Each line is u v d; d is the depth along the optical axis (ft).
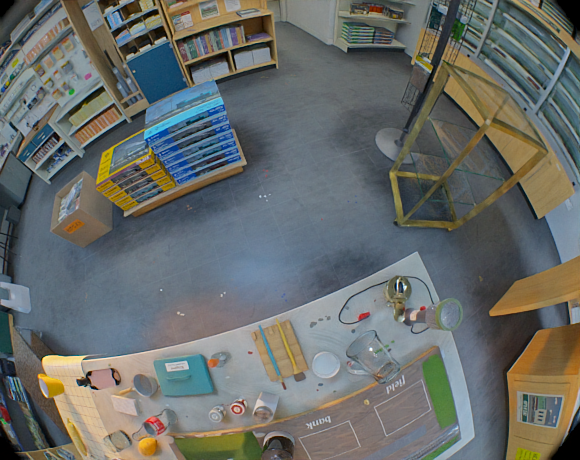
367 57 7.836
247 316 4.120
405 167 5.269
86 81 4.908
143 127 6.658
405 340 1.515
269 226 4.827
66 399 1.173
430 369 1.315
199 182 4.995
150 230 4.966
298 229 4.763
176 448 1.105
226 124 3.951
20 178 5.793
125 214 4.760
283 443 1.051
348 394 1.384
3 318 2.988
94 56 3.885
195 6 4.655
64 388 1.243
